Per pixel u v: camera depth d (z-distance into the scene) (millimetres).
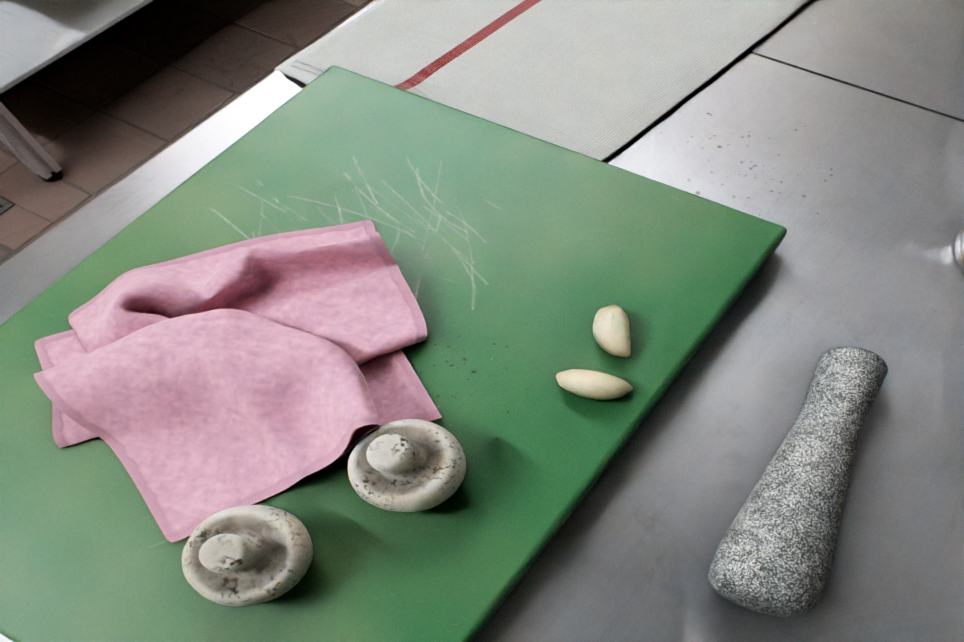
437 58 540
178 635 337
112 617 342
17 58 1524
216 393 376
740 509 360
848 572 364
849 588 361
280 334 386
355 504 364
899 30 553
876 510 379
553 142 497
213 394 377
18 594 348
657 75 526
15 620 342
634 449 397
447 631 335
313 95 499
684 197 450
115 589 348
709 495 384
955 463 390
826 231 465
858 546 370
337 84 503
